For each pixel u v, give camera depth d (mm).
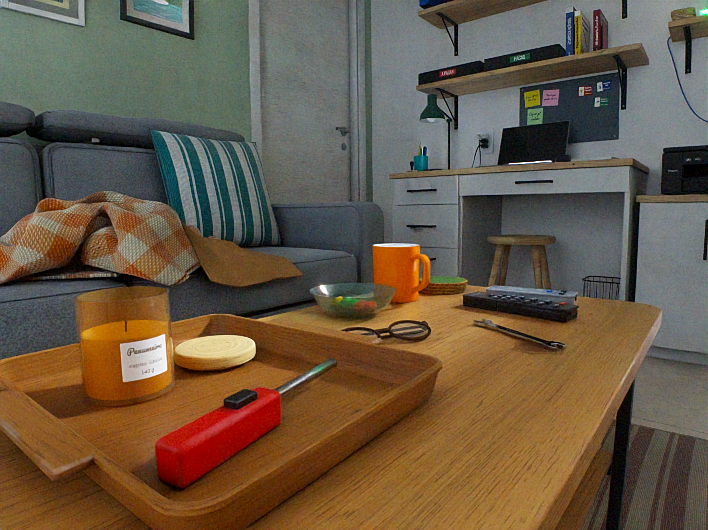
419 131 2645
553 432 298
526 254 2306
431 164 2614
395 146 2762
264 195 1625
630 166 1574
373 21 2779
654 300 1612
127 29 1669
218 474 248
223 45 1999
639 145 1934
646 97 1897
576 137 2090
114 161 1383
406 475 253
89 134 1344
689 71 1781
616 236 2029
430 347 494
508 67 2018
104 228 913
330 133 2651
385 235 2871
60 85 1509
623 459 689
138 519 214
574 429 301
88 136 1351
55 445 227
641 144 1929
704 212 1490
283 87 2354
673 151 1539
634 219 1704
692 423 1145
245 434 272
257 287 1139
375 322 609
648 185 1927
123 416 319
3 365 361
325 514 220
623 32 1926
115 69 1648
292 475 225
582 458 273
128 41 1676
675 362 1617
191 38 1863
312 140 2542
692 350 1546
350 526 211
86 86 1575
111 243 900
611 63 1874
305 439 288
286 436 292
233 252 1168
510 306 646
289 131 2406
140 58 1718
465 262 2071
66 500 227
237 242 1528
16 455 269
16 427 245
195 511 180
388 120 2777
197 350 425
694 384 1405
